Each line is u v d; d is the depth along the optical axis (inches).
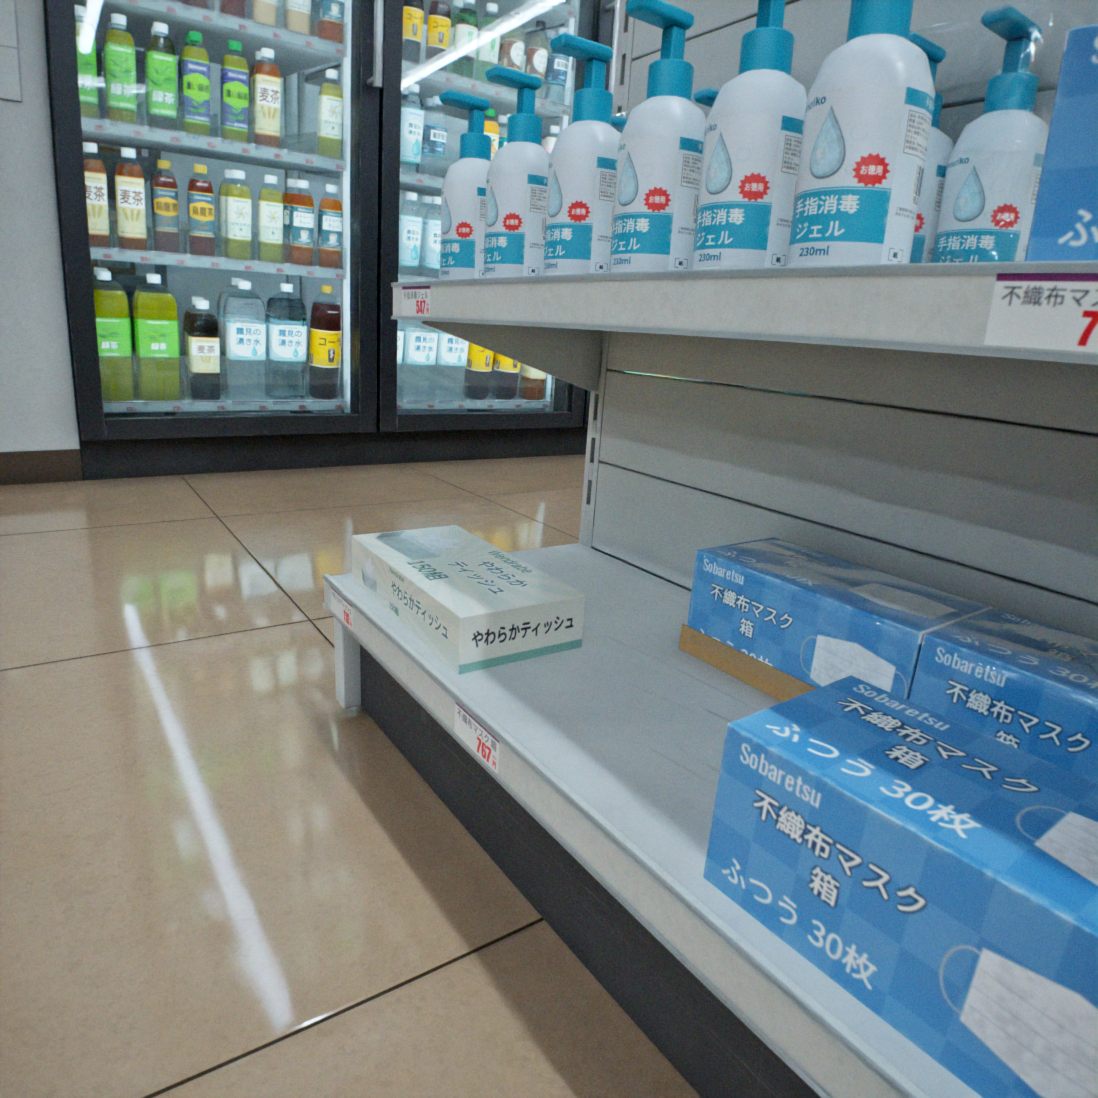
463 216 24.55
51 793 23.40
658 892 13.45
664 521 30.17
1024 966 8.90
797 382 24.17
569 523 62.38
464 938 19.09
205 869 20.76
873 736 12.42
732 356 26.29
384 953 18.42
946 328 10.75
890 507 21.96
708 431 27.65
